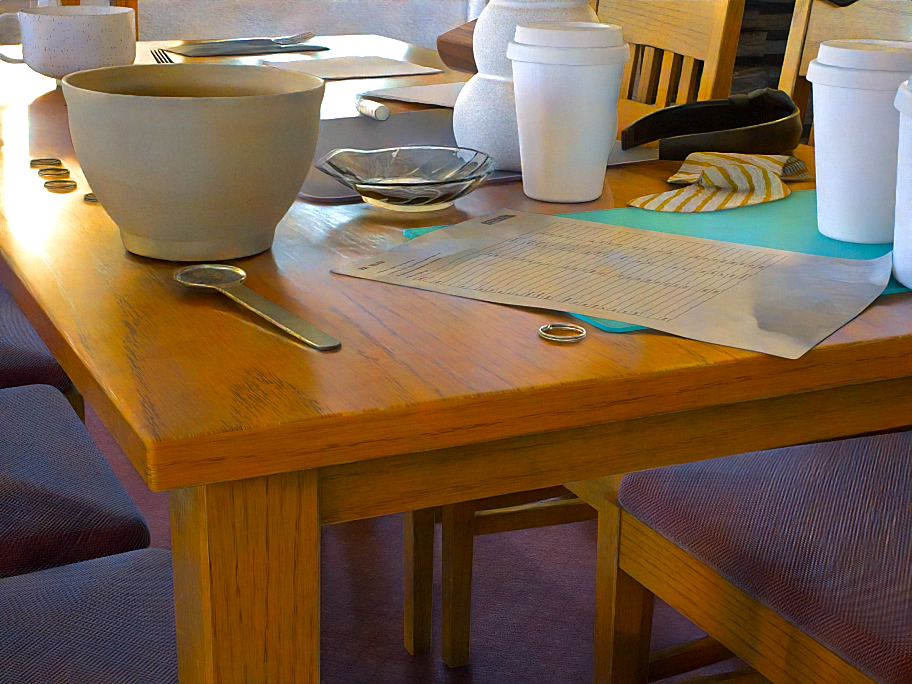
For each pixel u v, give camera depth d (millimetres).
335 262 942
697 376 758
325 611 2090
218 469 659
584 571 2224
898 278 899
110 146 890
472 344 782
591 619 2081
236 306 843
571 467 785
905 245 885
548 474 780
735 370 768
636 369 747
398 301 859
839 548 1223
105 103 879
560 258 949
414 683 1909
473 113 1216
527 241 990
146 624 1078
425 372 737
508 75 1207
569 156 1108
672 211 1086
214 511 697
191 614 734
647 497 1363
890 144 971
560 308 839
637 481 1385
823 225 1017
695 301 857
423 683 1909
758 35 2441
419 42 8488
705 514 1308
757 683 1537
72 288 873
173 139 876
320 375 730
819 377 793
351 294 871
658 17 2092
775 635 1210
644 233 1020
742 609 1247
